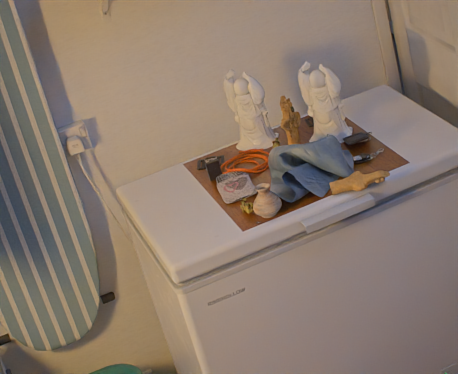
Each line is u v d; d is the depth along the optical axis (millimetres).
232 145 3154
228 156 3095
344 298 2857
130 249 3347
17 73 2909
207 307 2711
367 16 3332
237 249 2672
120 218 3293
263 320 2789
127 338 3467
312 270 2783
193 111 3244
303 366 2896
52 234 3139
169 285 2748
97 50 3061
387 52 3387
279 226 2693
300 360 2884
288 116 3003
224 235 2704
